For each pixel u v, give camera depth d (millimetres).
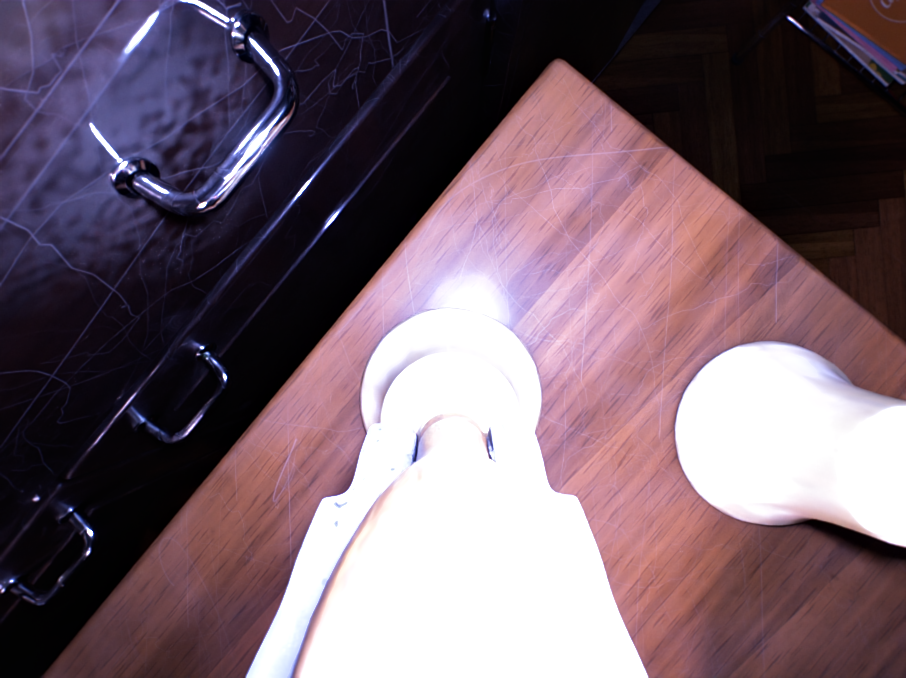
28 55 84
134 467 262
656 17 710
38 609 288
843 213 707
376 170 250
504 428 84
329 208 239
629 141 157
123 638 162
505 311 159
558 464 159
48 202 107
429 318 150
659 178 157
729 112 709
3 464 161
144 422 229
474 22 229
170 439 230
